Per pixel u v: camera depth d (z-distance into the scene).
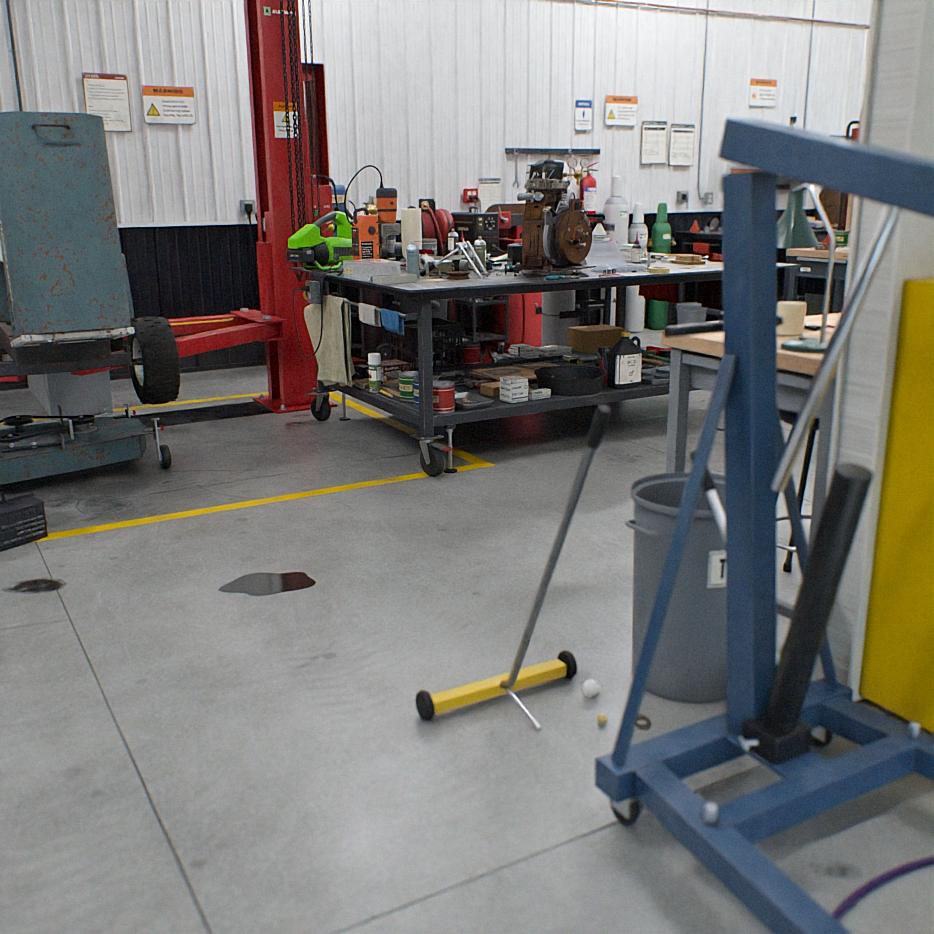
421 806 2.228
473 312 7.810
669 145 9.240
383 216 5.087
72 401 6.022
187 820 2.186
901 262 2.321
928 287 2.285
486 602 3.314
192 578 3.540
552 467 4.888
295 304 6.079
